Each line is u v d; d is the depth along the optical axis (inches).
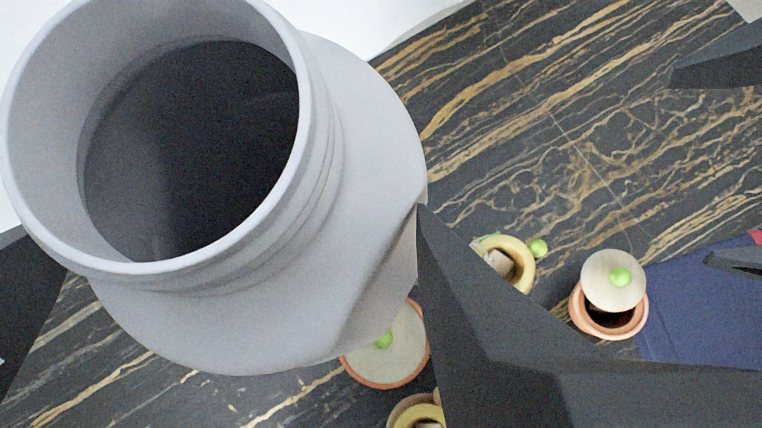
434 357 4.30
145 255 6.35
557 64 21.49
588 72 21.29
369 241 4.40
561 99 21.06
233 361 4.57
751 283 18.57
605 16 21.91
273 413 18.66
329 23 19.19
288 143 8.62
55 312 20.24
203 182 7.28
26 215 3.20
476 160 20.64
